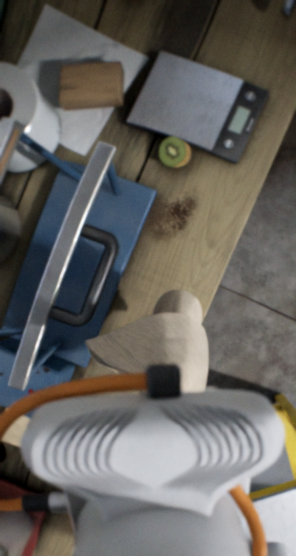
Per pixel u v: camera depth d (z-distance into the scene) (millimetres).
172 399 136
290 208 1340
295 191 1320
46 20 559
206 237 656
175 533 131
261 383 1526
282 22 535
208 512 143
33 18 560
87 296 438
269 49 549
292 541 889
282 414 1399
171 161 595
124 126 610
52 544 850
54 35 565
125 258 655
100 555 130
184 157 579
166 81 564
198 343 439
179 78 561
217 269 670
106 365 367
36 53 576
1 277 700
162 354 375
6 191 655
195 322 471
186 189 636
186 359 387
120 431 127
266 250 1391
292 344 1476
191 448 129
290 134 1258
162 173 631
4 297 710
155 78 564
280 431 131
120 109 601
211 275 674
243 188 628
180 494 139
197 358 411
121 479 135
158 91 570
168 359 370
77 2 549
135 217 635
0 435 162
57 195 632
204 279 676
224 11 537
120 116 605
